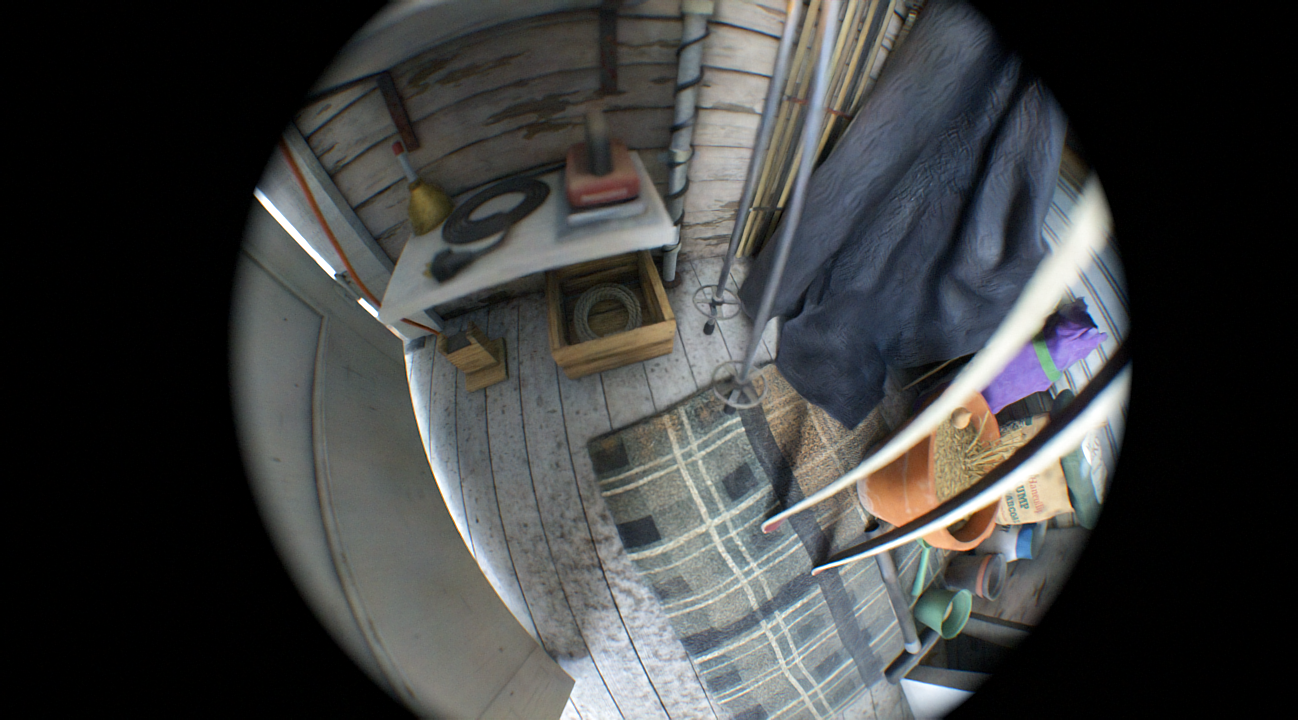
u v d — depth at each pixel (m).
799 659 0.256
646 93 0.282
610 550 0.367
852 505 0.415
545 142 0.304
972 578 0.228
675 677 0.246
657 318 0.497
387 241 0.288
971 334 0.312
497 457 0.413
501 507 0.371
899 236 0.364
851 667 0.227
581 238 0.257
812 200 0.355
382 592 0.097
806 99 0.309
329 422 0.152
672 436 0.459
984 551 0.277
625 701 0.206
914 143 0.203
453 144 0.231
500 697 0.098
